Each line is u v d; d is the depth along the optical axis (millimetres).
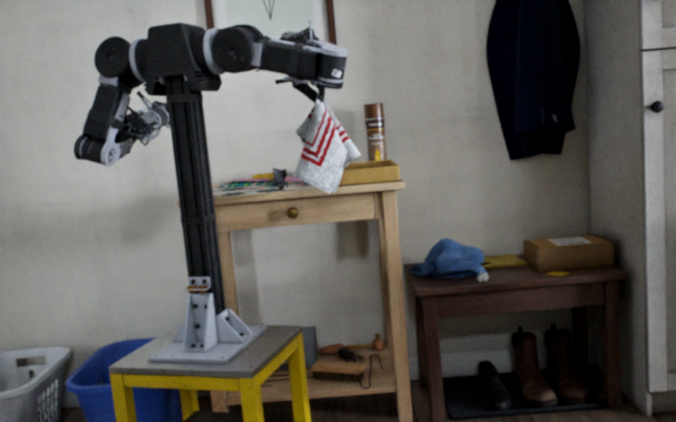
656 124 1963
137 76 1592
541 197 2467
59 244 2497
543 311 2529
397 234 2006
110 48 1595
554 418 2154
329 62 1467
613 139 2188
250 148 2444
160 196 2470
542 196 2466
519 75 2274
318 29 2375
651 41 1929
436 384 2178
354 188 1962
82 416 2486
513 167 2451
